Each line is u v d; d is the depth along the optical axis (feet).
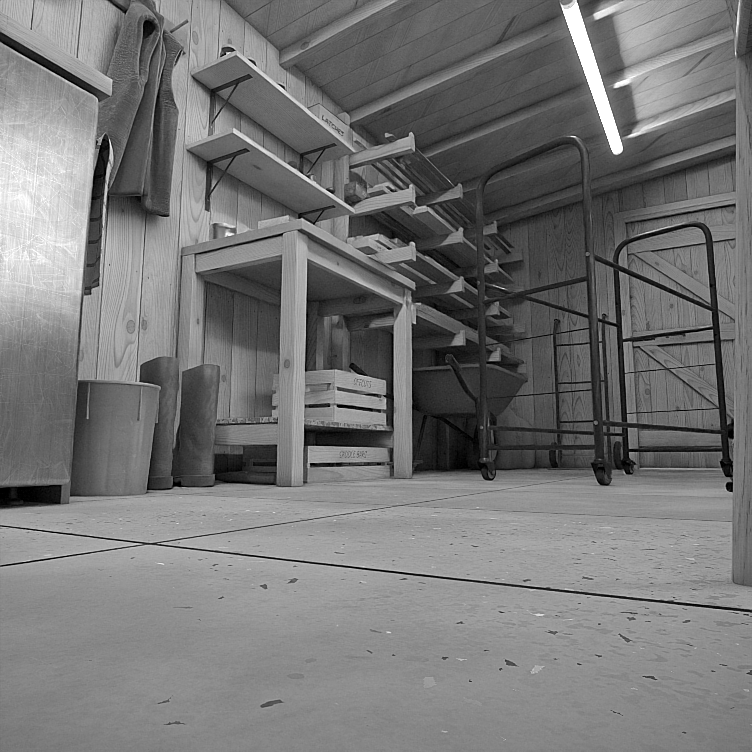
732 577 1.518
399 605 1.286
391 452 11.580
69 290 3.811
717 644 1.016
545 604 1.296
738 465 1.526
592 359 6.613
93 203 4.637
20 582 1.484
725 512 3.391
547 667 0.909
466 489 5.692
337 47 9.303
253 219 8.466
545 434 15.219
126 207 6.596
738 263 1.587
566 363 15.172
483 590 1.431
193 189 7.494
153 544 2.140
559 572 1.652
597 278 15.040
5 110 3.520
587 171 6.898
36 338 3.601
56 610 1.223
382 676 0.871
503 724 0.715
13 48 3.669
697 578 1.567
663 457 13.940
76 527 2.604
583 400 14.852
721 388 9.151
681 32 9.697
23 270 3.558
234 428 6.500
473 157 12.893
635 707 0.762
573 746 0.659
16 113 3.577
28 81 3.655
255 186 8.462
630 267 14.826
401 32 9.127
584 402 14.834
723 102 11.372
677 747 0.655
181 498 4.360
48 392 3.645
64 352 3.753
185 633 1.075
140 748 0.650
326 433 8.965
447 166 13.155
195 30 7.698
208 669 0.895
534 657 0.954
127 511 3.348
